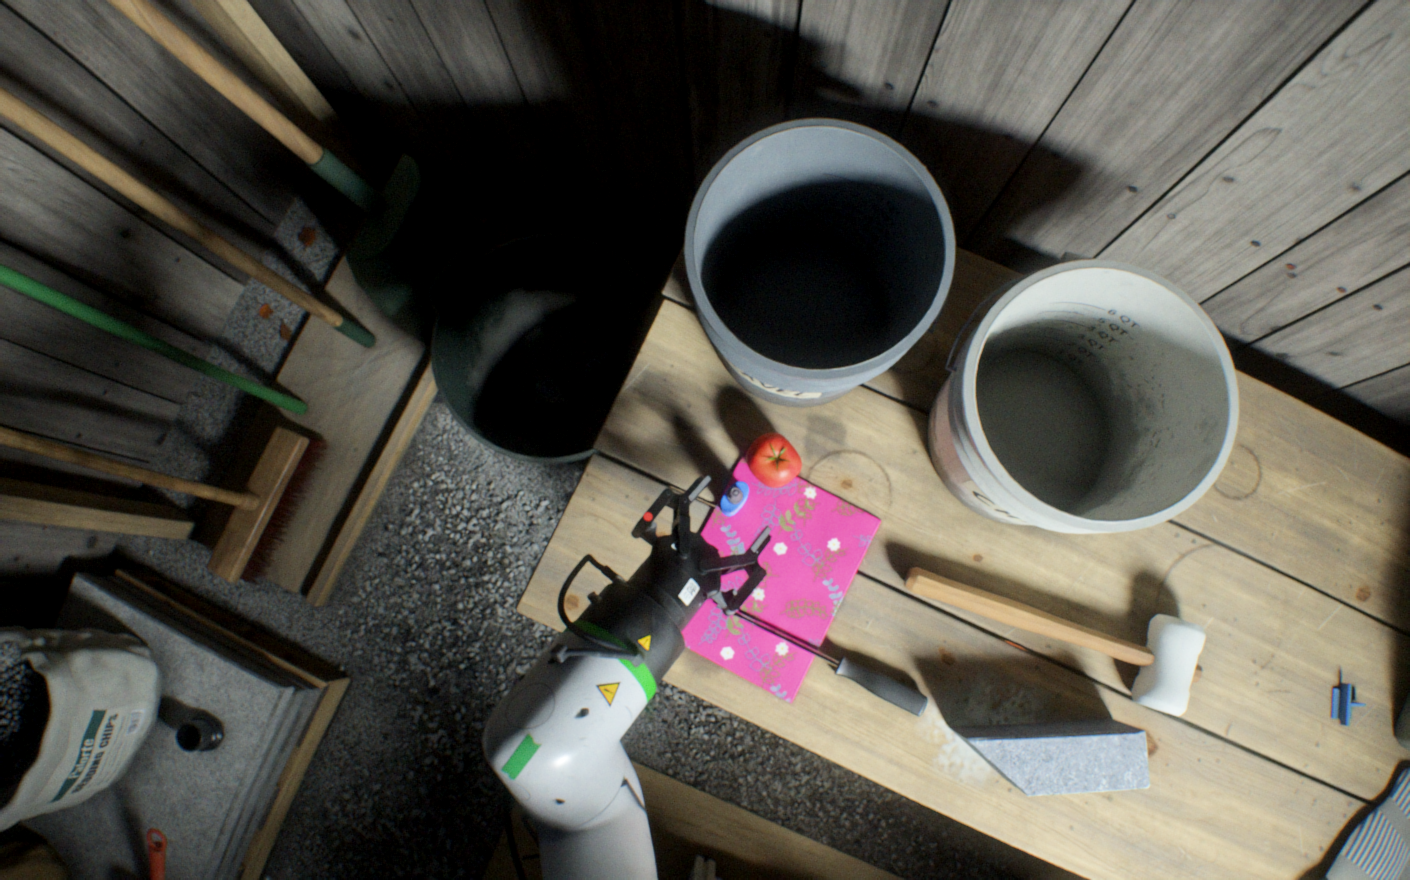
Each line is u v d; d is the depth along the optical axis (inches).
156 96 53.59
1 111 36.98
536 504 71.78
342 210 75.18
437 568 70.77
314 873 67.56
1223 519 40.25
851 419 40.79
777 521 39.93
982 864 67.92
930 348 41.30
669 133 49.90
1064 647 39.40
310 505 70.78
